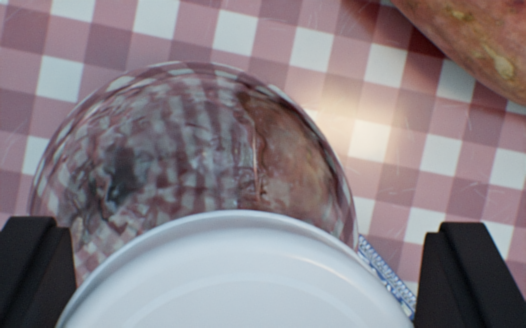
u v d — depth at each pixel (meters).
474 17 0.284
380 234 0.355
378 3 0.343
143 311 0.079
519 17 0.276
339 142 0.347
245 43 0.336
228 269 0.080
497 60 0.289
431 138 0.353
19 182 0.329
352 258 0.084
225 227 0.082
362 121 0.348
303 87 0.342
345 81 0.345
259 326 0.081
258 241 0.080
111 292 0.079
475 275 0.086
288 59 0.340
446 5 0.288
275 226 0.084
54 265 0.091
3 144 0.326
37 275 0.086
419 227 0.357
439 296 0.091
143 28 0.329
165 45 0.331
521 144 0.360
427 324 0.097
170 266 0.079
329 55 0.342
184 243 0.080
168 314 0.079
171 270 0.079
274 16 0.337
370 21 0.343
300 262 0.081
